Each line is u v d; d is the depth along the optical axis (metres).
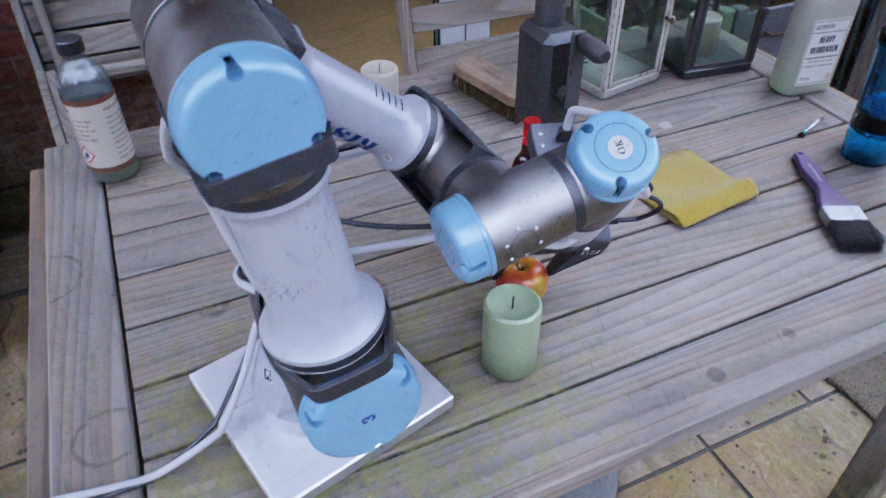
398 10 1.564
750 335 0.797
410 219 0.966
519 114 0.936
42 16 1.646
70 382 0.747
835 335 0.797
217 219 0.489
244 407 0.699
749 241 0.928
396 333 0.801
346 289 0.459
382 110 0.508
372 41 3.216
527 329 0.697
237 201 0.379
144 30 0.394
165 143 0.463
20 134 1.989
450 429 0.701
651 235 0.939
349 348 0.467
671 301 0.841
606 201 0.496
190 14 0.364
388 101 0.514
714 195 0.976
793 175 1.048
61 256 0.906
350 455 0.520
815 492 1.463
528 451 0.680
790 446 1.549
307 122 0.351
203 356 0.775
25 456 1.532
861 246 0.903
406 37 1.570
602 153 0.482
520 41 0.880
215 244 0.925
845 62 2.434
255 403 0.702
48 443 0.727
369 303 0.483
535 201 0.483
